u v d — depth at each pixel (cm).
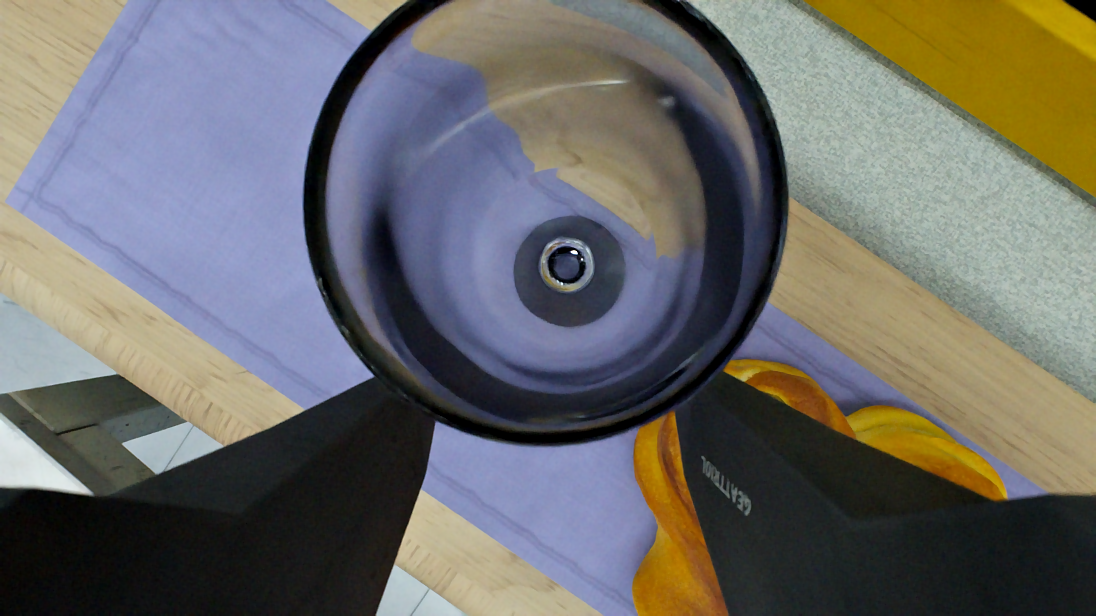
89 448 32.6
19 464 30.2
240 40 28.6
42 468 30.1
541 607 29.2
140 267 29.2
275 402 29.3
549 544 28.9
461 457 28.9
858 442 7.2
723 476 8.6
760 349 28.1
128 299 29.4
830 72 28.5
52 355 132.8
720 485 8.7
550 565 28.9
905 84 28.2
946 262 29.7
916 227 29.5
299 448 7.1
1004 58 22.3
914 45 24.5
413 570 29.9
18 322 132.8
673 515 25.4
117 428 37.1
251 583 5.9
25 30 29.0
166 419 42.0
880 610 5.3
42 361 132.9
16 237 29.5
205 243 29.0
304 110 28.5
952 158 28.4
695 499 9.8
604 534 28.7
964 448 24.9
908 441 24.6
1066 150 24.6
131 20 28.7
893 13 23.7
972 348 27.9
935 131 28.3
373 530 8.5
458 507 29.0
